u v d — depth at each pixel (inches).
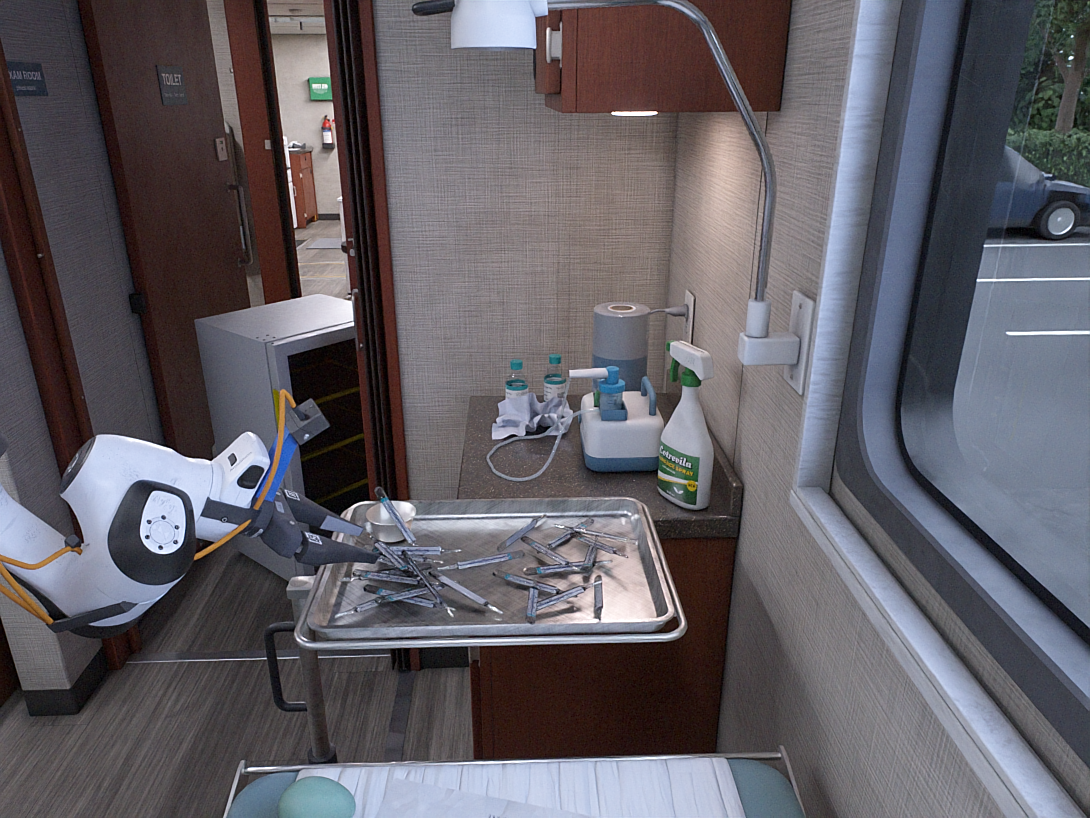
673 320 74.03
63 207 84.46
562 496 55.40
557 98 47.33
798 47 41.11
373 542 46.35
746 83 43.20
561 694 58.21
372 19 66.64
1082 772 21.31
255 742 81.63
